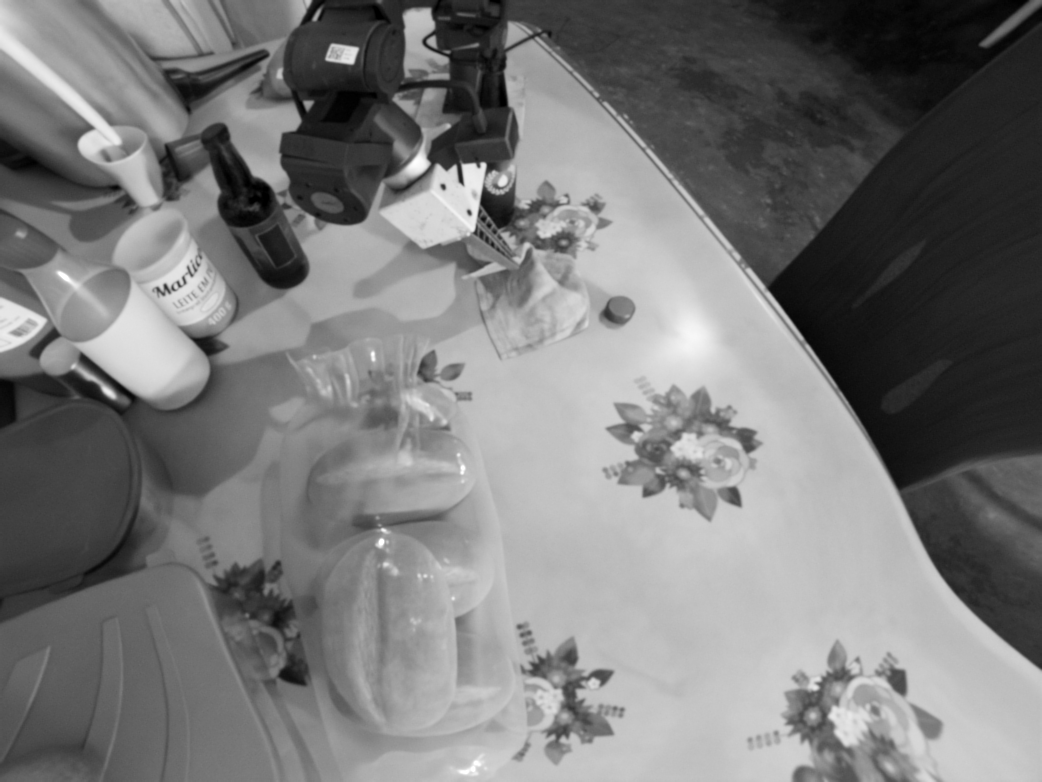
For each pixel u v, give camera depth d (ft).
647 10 7.807
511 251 1.826
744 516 1.716
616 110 2.468
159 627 1.172
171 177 2.282
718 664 1.521
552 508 1.704
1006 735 1.460
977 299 1.898
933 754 1.426
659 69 6.870
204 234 2.124
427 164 1.396
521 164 2.337
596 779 1.361
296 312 1.977
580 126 2.451
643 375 1.919
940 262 2.036
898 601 1.580
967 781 1.416
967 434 2.013
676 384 1.908
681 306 2.050
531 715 1.450
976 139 1.865
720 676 1.505
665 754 1.396
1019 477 4.540
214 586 1.557
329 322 1.964
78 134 2.000
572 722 1.444
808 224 5.725
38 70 1.817
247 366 1.876
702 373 1.931
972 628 1.529
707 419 1.855
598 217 2.224
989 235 1.839
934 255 2.069
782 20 7.953
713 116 6.451
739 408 1.877
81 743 1.083
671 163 6.009
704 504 1.728
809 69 7.341
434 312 2.000
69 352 1.475
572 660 1.520
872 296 2.551
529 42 2.744
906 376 2.408
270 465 1.729
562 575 1.620
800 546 1.678
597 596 1.598
